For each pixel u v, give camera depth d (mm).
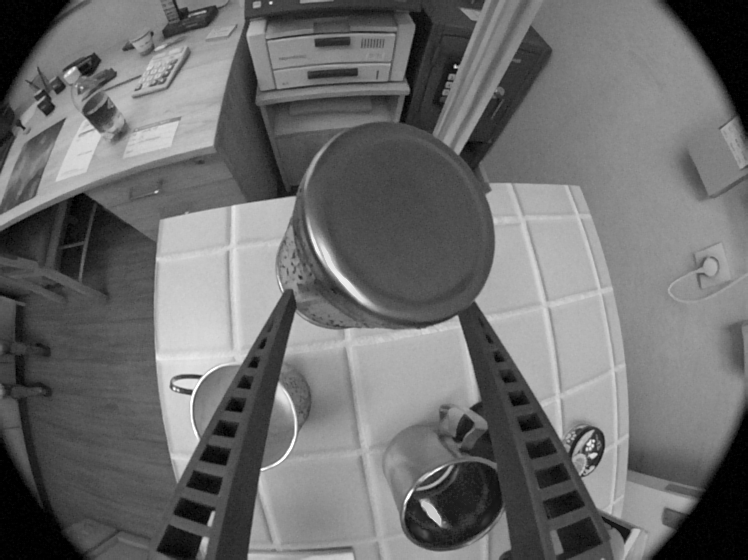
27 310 954
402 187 100
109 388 947
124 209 614
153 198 613
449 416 284
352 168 94
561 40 577
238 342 287
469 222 108
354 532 239
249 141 773
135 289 1086
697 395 321
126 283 1088
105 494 773
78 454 806
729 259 261
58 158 444
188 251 308
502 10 90
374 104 958
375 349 298
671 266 426
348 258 88
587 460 249
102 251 1113
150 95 505
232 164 615
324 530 237
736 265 244
